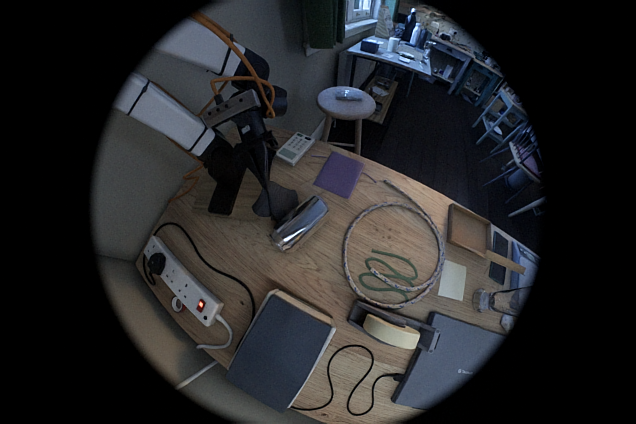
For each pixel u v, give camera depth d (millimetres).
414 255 317
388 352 239
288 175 407
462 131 1590
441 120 1653
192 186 392
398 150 1407
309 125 1167
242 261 321
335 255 325
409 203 368
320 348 183
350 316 262
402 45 998
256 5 309
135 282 271
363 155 1378
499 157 1432
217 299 277
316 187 390
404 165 1334
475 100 2058
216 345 241
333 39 525
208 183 393
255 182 388
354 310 266
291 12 433
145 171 310
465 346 205
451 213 340
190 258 321
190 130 211
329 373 227
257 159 260
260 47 443
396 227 345
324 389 212
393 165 1333
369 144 1435
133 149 257
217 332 257
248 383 151
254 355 167
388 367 225
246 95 188
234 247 334
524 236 991
